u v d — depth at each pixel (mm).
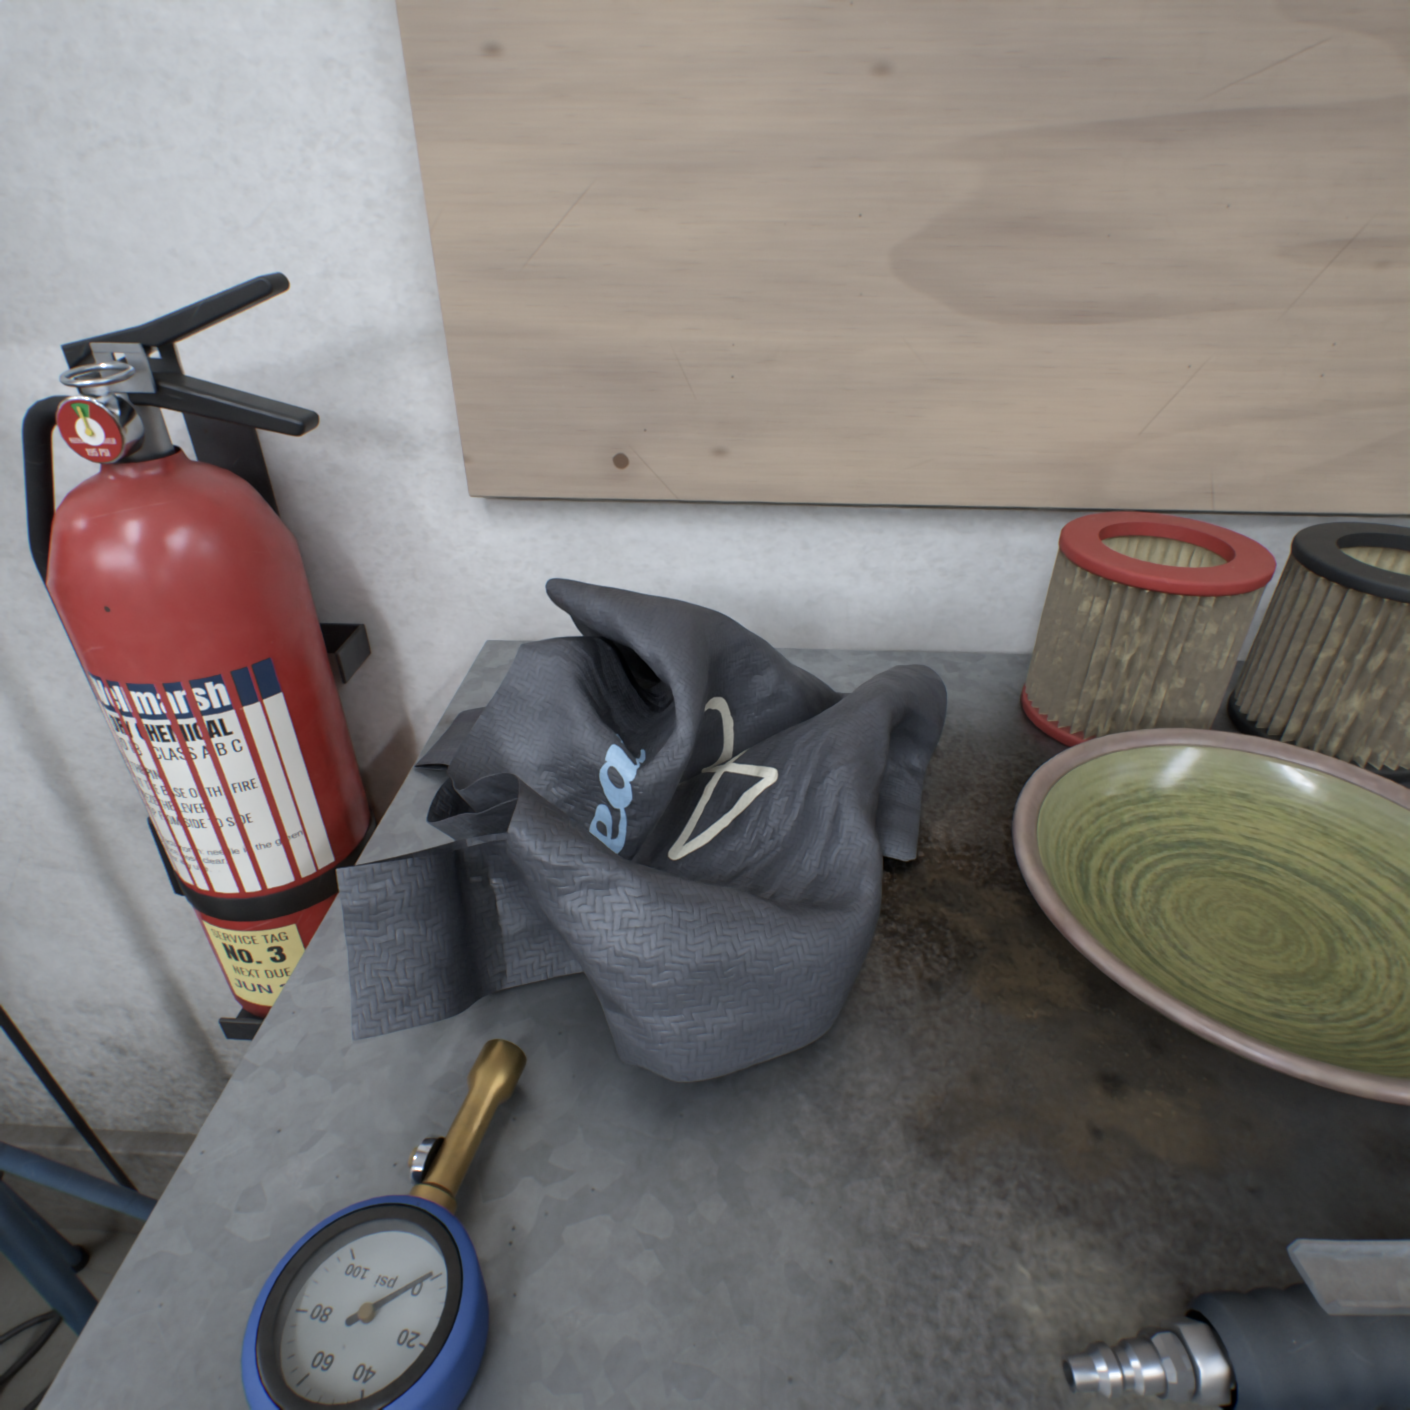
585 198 447
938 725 450
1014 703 518
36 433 461
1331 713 443
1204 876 375
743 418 504
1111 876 371
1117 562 425
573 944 280
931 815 426
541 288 471
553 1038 315
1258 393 481
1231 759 407
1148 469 507
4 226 486
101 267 495
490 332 485
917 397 492
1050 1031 318
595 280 468
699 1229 258
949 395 490
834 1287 244
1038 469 511
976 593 576
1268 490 510
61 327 515
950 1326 236
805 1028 295
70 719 676
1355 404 482
